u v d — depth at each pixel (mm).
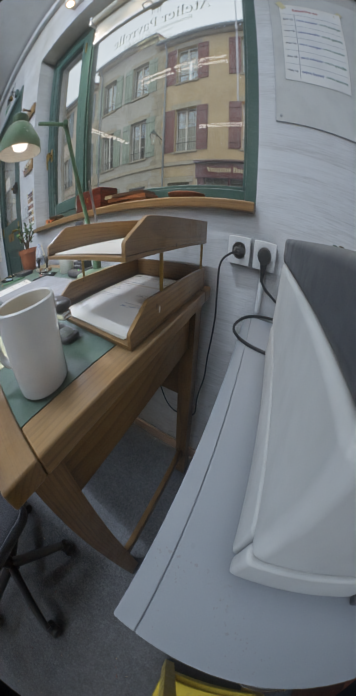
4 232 1456
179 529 138
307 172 324
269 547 62
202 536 133
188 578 104
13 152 295
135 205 564
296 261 156
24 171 848
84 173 804
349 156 241
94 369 233
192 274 429
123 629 306
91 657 192
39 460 129
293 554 53
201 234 430
